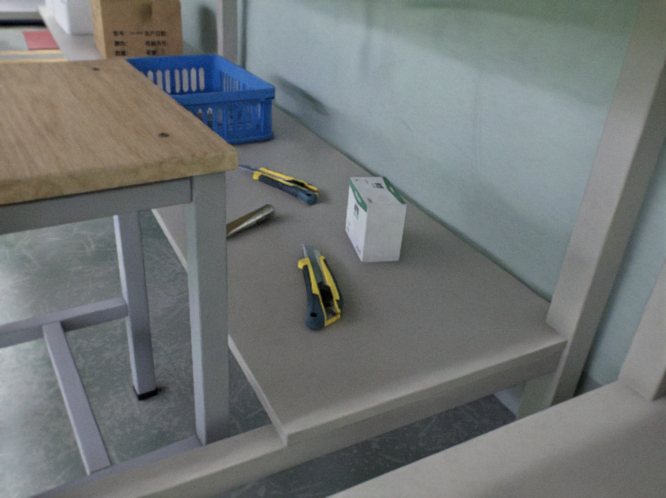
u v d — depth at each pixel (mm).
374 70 1014
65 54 1624
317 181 981
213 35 1732
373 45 1003
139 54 1571
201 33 1829
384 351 608
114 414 791
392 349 611
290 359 586
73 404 587
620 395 575
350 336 625
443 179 898
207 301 474
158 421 786
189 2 1884
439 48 854
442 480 472
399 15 925
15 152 385
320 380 563
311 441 523
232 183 948
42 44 2635
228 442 509
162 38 1576
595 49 631
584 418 544
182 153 405
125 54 1556
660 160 589
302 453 525
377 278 730
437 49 859
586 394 573
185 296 1040
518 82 734
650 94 518
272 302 669
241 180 961
